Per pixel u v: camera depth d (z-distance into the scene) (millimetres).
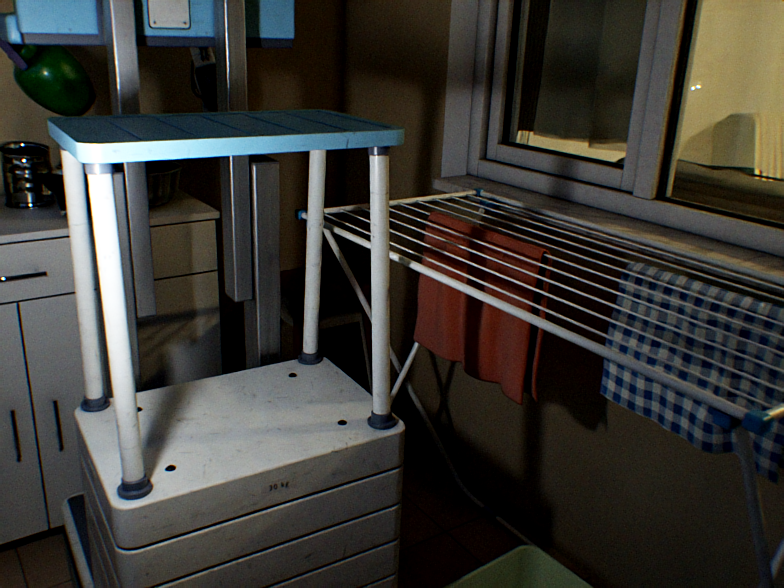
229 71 1368
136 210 1358
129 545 1106
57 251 1692
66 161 1168
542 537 1991
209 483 1146
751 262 1392
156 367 1913
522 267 1423
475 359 1579
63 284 1721
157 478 1154
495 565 1684
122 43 1260
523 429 1985
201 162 2273
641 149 1643
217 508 1163
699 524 1564
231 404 1385
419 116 2144
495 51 2001
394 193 2314
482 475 2169
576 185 1815
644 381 1357
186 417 1334
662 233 1578
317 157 1389
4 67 1905
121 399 1066
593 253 1686
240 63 1374
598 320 1706
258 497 1197
